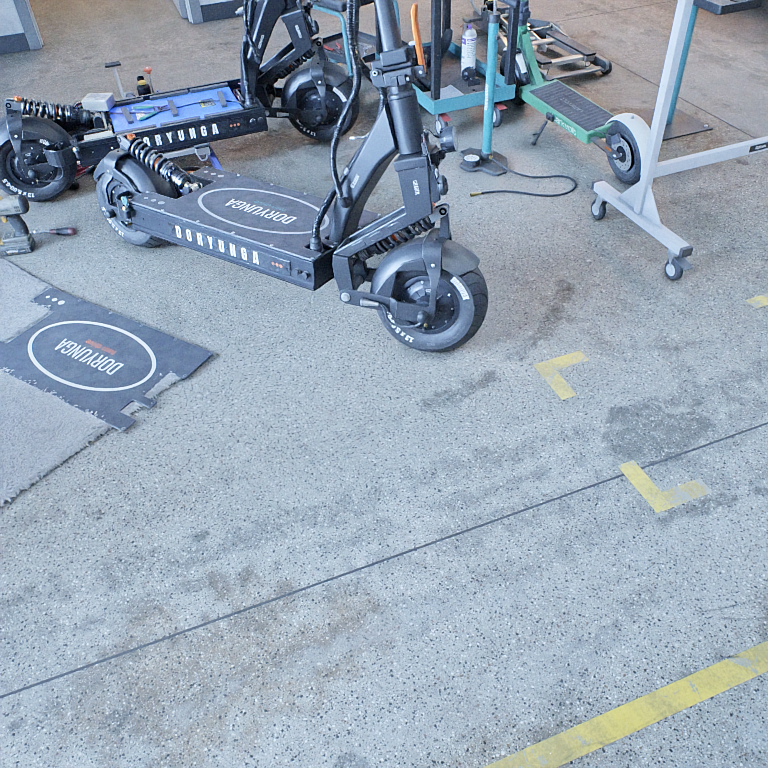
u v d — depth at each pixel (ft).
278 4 9.202
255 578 5.374
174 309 7.888
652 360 6.939
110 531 5.747
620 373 6.825
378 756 4.420
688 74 12.096
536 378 6.826
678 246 7.557
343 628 5.049
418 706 4.631
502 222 8.908
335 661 4.875
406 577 5.323
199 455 6.300
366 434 6.395
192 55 13.886
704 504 5.682
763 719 4.478
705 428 6.268
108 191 8.486
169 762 4.448
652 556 5.360
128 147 8.013
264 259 7.023
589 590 5.179
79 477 6.177
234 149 10.762
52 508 5.943
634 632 4.931
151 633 5.086
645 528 5.543
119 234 8.730
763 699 4.566
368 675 4.794
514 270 8.142
